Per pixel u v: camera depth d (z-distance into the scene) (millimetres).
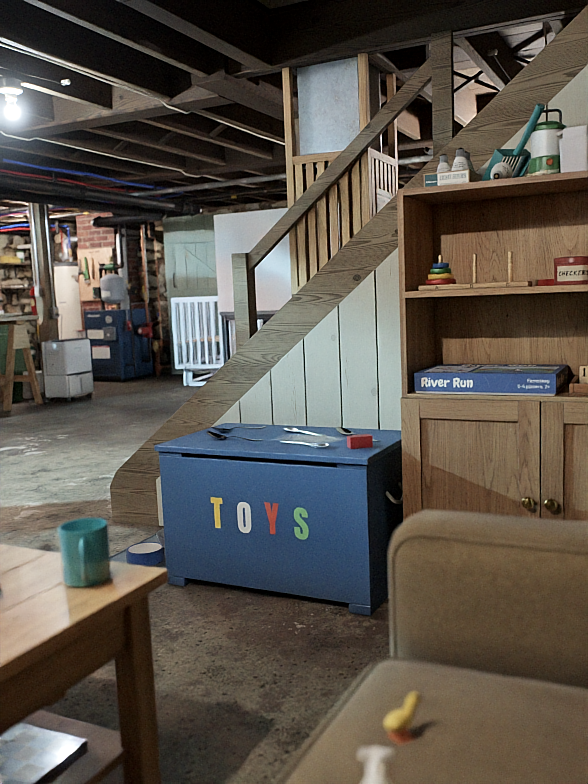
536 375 2088
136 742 1328
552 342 2326
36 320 10676
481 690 944
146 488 3156
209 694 1799
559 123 2100
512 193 2225
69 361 7258
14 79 3735
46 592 1254
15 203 8672
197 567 2449
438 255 2446
